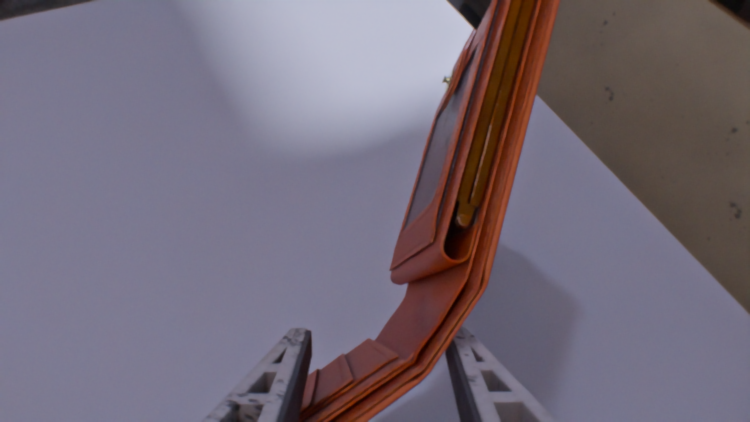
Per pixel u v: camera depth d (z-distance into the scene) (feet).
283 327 1.013
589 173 1.294
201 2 1.579
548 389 0.979
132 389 0.928
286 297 1.049
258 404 0.320
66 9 1.517
